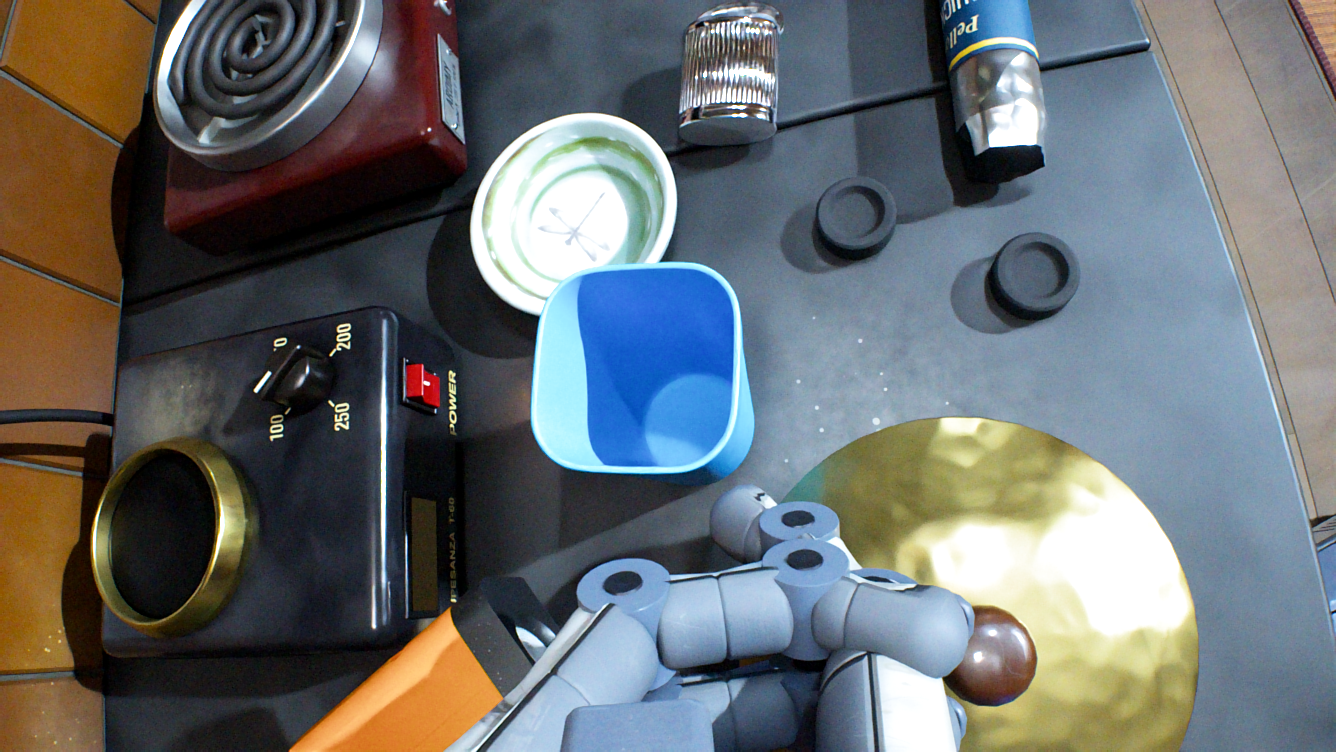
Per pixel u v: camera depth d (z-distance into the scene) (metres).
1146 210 0.292
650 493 0.317
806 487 0.230
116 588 0.288
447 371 0.332
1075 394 0.284
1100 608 0.192
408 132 0.327
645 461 0.305
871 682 0.120
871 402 0.303
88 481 0.375
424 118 0.327
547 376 0.237
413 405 0.297
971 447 0.217
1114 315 0.287
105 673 0.367
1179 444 0.270
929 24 0.333
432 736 0.163
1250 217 1.104
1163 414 0.274
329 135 0.338
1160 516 0.267
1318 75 1.119
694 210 0.341
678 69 0.360
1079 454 0.213
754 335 0.321
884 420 0.300
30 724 0.316
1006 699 0.167
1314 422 1.019
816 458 0.303
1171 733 0.189
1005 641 0.168
